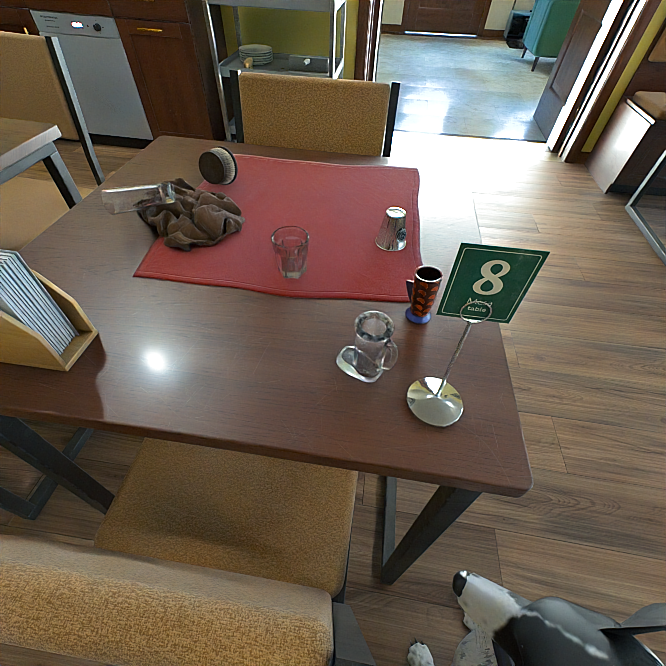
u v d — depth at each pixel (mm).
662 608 386
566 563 955
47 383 399
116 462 1095
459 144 2760
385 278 531
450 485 356
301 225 618
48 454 594
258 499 599
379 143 904
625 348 1450
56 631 189
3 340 380
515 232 1982
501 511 1033
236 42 2371
